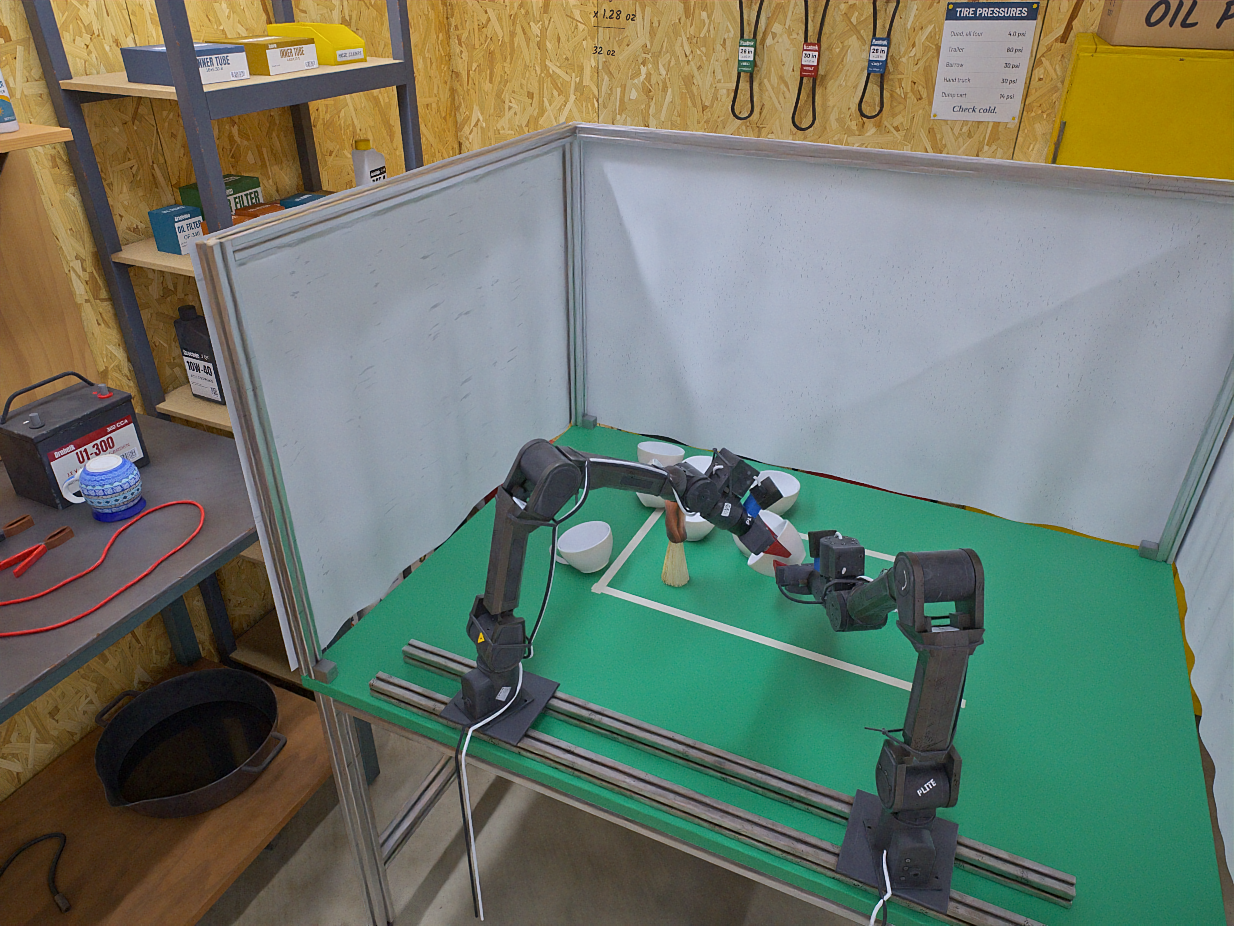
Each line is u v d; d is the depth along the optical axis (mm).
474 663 1431
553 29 2629
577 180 1899
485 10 2691
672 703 1399
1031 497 1827
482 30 2725
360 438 1472
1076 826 1208
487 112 2848
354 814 1614
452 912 1864
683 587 1657
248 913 1858
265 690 2081
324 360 1350
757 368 1971
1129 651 1516
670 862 1972
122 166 1861
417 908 1871
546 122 2778
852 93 2367
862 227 1724
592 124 1849
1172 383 1619
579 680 1442
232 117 2090
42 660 1256
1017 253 1628
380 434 1531
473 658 1484
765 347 1938
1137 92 1729
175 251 1822
